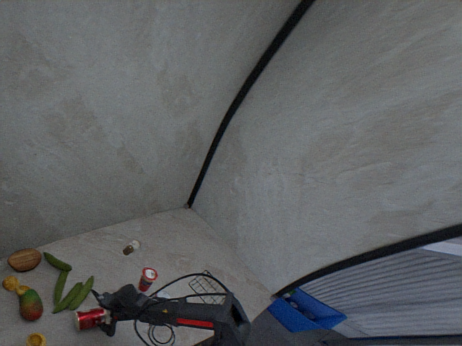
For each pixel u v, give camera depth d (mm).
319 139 678
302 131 700
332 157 667
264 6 618
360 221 662
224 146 945
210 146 998
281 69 713
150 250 1109
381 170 621
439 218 594
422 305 1282
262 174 830
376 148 619
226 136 914
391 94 597
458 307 1229
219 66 677
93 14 451
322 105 664
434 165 581
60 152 756
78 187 922
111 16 466
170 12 513
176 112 764
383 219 637
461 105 556
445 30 558
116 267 1037
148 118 752
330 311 1496
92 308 908
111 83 593
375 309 1386
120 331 848
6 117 577
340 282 1442
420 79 576
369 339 1342
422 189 595
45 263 1044
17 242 1026
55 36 451
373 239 657
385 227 639
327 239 720
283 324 1603
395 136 601
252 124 803
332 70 646
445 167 575
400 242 618
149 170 996
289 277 854
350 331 1538
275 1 625
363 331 1453
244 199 957
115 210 1133
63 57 490
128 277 1004
